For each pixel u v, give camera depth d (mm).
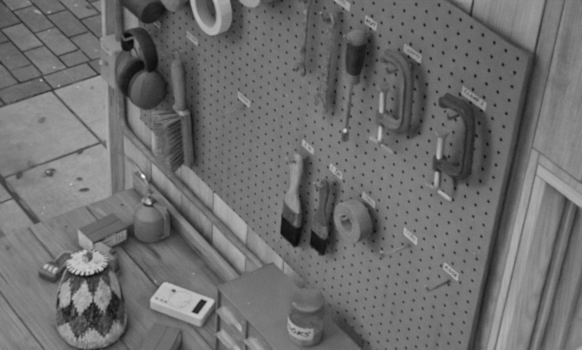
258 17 2457
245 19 2500
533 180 1986
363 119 2275
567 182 1920
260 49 2491
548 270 2131
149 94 2849
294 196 2510
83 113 4928
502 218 2081
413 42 2078
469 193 2090
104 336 2746
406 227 2277
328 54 2251
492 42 1917
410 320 2370
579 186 1901
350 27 2212
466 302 2201
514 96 1917
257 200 2713
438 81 2058
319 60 2329
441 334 2299
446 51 2015
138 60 2886
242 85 2599
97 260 2706
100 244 2937
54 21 5438
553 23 1832
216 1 2477
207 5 2608
